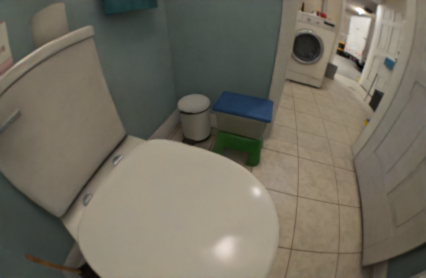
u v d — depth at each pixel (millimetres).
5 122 87
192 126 948
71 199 297
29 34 134
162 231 254
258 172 882
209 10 632
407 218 220
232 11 605
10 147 113
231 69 842
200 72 924
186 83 1019
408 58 282
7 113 98
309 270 453
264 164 922
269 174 869
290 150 999
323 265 452
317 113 1340
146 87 793
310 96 1598
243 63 791
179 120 1224
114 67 546
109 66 518
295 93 1626
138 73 700
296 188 789
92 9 315
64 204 271
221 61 827
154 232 251
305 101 1501
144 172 353
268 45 671
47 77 181
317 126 1191
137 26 567
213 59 835
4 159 96
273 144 1043
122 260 200
